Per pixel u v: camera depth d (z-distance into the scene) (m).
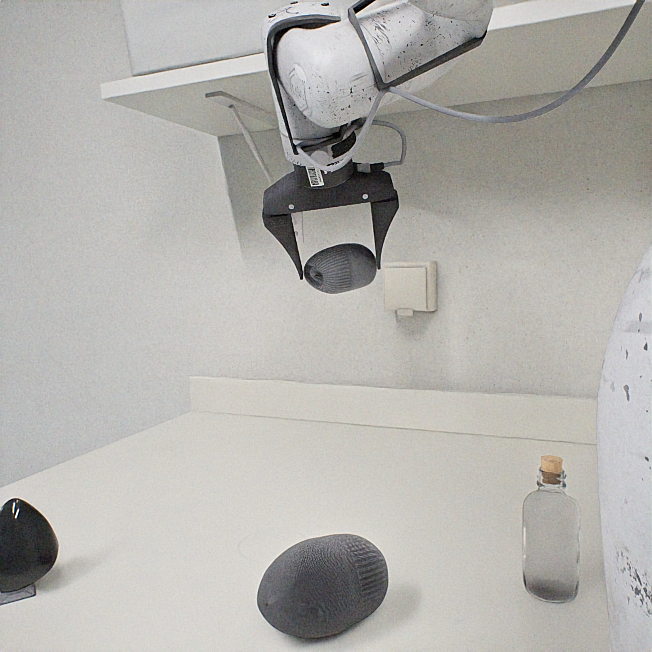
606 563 0.118
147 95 0.733
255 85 0.705
